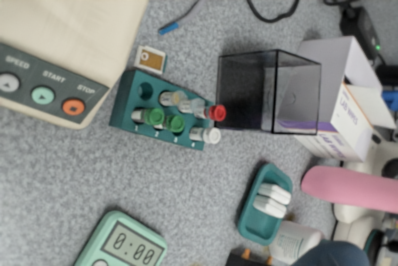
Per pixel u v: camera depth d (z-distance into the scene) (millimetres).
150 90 273
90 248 255
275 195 382
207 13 330
